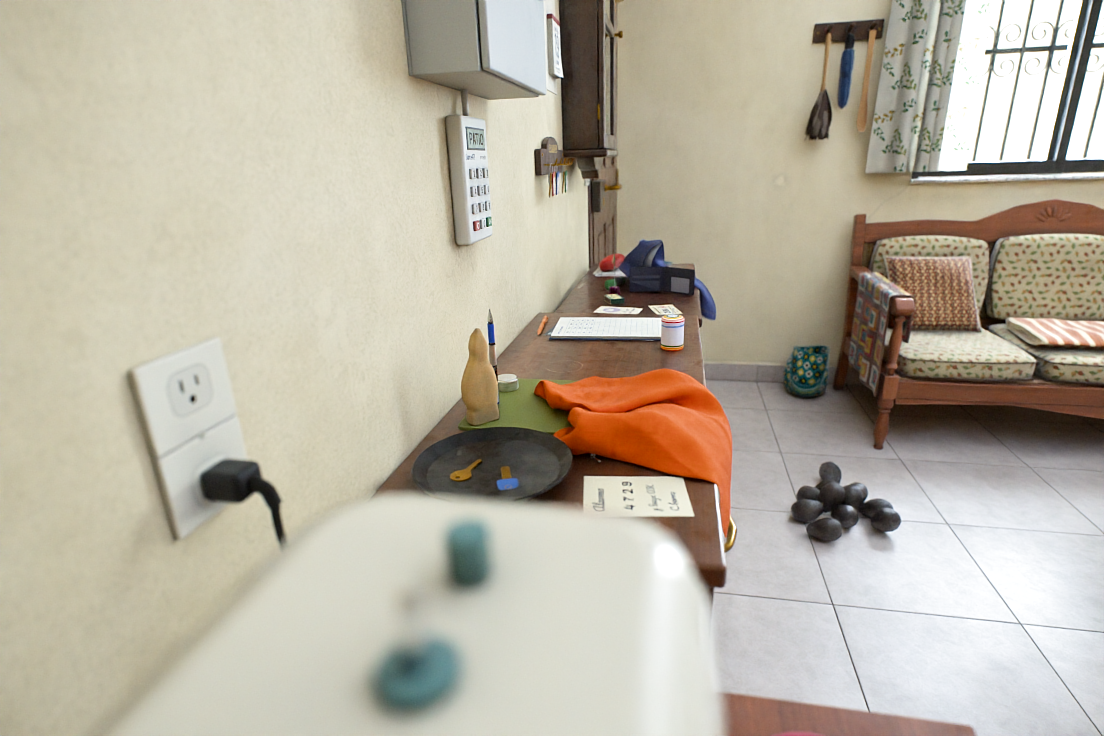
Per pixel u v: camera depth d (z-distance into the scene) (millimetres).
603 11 1463
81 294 315
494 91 854
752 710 435
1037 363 2292
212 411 399
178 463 373
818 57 2651
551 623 137
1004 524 1911
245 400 439
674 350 1051
